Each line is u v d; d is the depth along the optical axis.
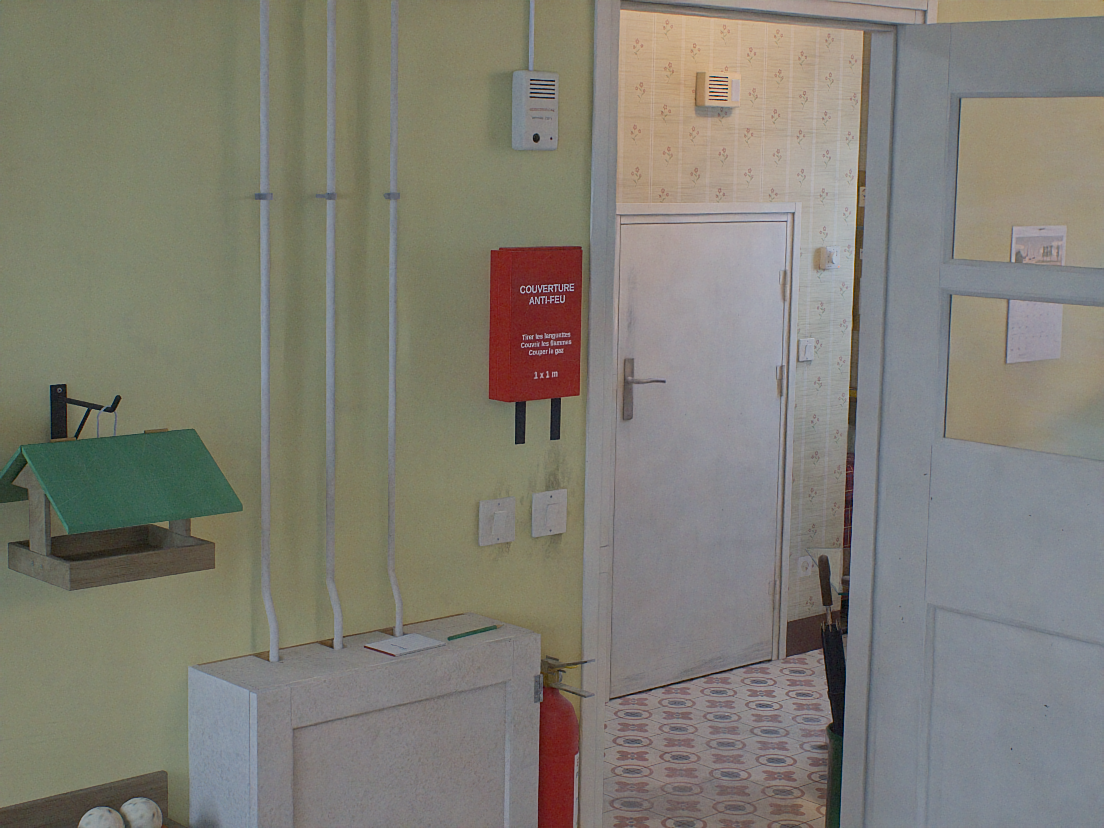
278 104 2.859
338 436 3.004
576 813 3.287
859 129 7.363
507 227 3.191
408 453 3.103
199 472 2.588
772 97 6.424
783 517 6.706
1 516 2.631
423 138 3.050
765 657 6.734
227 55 2.790
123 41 2.674
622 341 6.078
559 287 3.210
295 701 2.779
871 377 3.998
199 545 2.581
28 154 2.597
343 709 2.840
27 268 2.615
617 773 5.506
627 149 5.995
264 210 2.830
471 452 3.193
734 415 6.478
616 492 6.138
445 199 3.095
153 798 2.829
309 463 2.972
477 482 3.210
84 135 2.650
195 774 2.871
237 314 2.852
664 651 6.377
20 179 2.593
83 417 2.613
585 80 3.271
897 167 3.921
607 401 3.395
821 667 6.684
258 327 2.880
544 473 3.311
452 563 3.193
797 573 6.799
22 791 2.701
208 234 2.802
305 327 2.938
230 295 2.840
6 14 2.553
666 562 6.334
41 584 2.684
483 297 3.173
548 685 3.252
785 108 6.474
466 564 3.214
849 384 7.499
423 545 3.146
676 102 6.118
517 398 3.175
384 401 3.057
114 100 2.675
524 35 3.168
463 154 3.109
